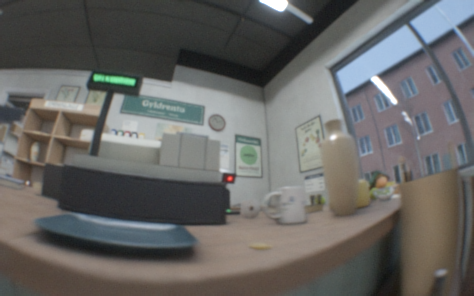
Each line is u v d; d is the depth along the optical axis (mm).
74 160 295
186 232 206
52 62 2177
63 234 88
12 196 149
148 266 107
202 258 145
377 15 1078
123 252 117
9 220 65
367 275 247
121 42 2341
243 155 2634
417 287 143
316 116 1972
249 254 161
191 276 102
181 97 2477
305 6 1851
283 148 2508
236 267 124
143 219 320
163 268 109
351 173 387
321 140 1856
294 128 2333
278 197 405
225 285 106
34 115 1207
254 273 118
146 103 2211
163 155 398
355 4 1306
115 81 406
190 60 2737
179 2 1832
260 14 2085
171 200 359
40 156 1326
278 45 2668
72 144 1504
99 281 70
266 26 2297
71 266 64
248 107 2955
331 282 200
